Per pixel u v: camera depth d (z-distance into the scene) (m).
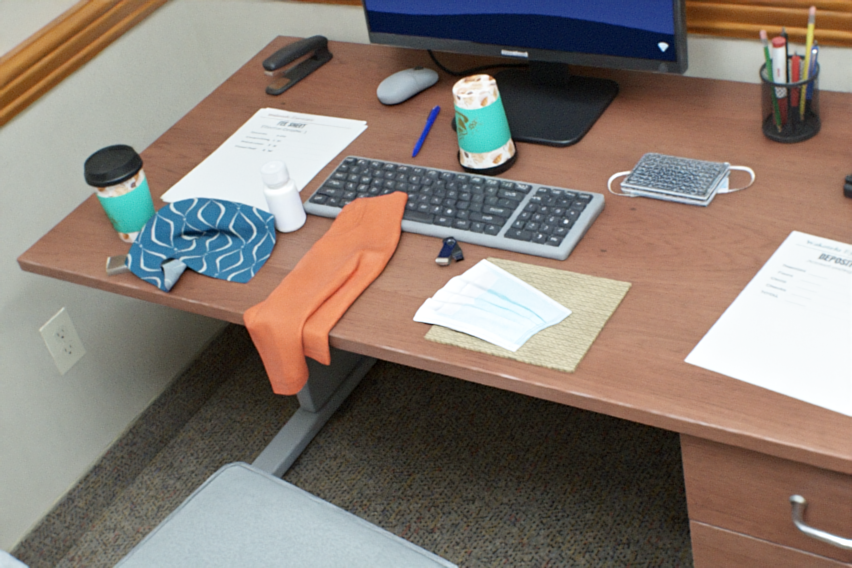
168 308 2.690
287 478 2.600
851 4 1.817
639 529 2.322
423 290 1.755
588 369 1.569
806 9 1.867
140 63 2.490
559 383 1.560
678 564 2.246
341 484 2.557
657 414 1.492
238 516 1.877
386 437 2.635
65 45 2.291
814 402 1.452
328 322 1.728
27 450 2.434
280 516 1.860
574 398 1.549
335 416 2.715
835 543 1.437
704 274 1.664
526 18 1.922
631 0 1.813
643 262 1.708
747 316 1.585
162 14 2.515
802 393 1.467
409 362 1.671
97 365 2.547
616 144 1.939
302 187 2.015
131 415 2.657
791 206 1.738
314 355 1.749
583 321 1.633
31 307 2.375
